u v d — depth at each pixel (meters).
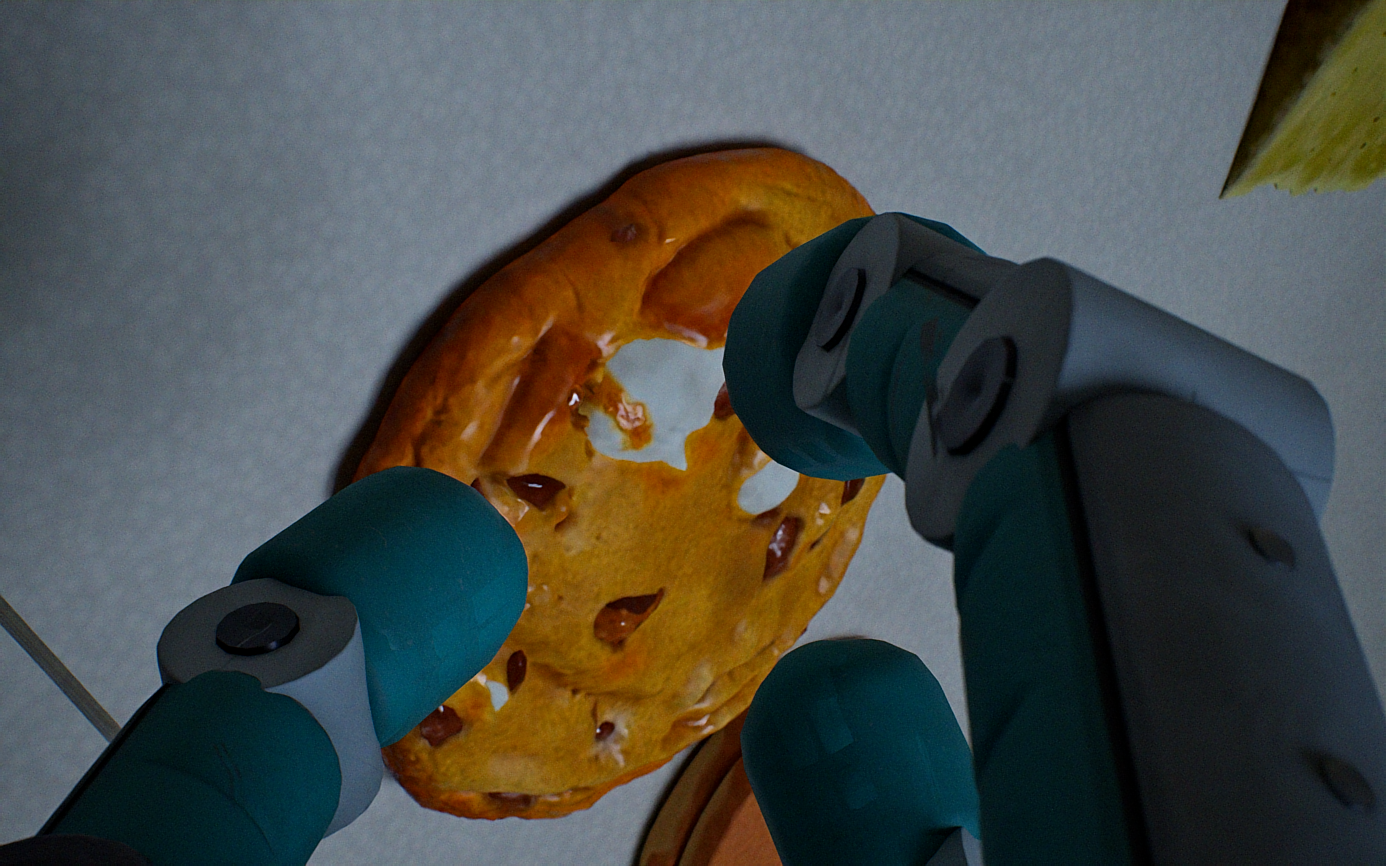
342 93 0.215
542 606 0.250
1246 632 0.071
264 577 0.134
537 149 0.240
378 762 0.133
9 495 0.210
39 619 0.221
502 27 0.227
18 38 0.186
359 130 0.219
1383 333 0.475
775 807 0.147
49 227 0.197
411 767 0.259
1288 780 0.065
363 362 0.236
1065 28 0.312
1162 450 0.079
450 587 0.136
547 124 0.240
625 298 0.243
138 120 0.199
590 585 0.254
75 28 0.189
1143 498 0.077
